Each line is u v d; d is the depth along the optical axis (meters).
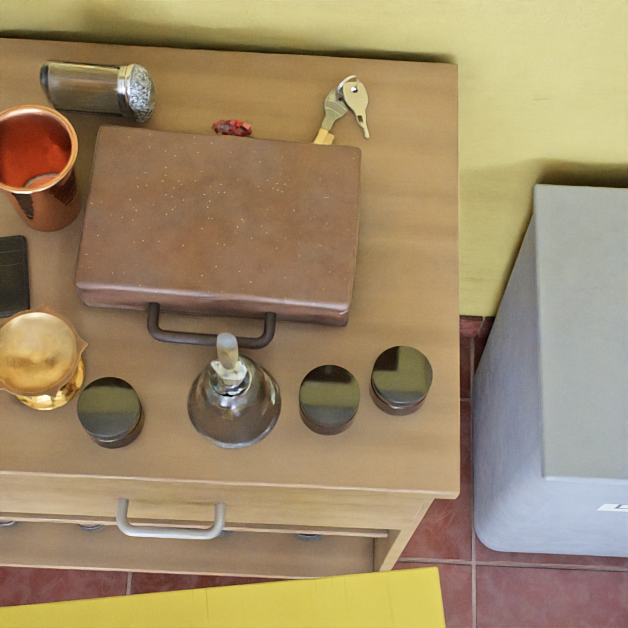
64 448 0.939
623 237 1.243
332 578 0.893
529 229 1.293
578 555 1.691
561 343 1.195
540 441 1.160
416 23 1.056
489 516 1.551
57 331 0.919
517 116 1.201
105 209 0.964
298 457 0.945
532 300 1.255
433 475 0.945
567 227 1.244
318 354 0.978
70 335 0.915
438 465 0.948
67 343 0.915
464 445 1.744
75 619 0.873
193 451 0.943
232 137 0.995
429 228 1.027
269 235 0.962
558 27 1.054
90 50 1.078
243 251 0.955
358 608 0.885
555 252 1.232
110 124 1.050
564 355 1.190
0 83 1.061
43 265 0.997
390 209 1.032
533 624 1.652
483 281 1.617
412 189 1.040
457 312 0.999
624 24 1.046
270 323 0.955
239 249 0.956
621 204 1.257
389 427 0.958
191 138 0.992
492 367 1.558
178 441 0.945
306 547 1.601
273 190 0.977
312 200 0.976
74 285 0.991
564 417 1.165
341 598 0.888
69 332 0.915
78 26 1.080
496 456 1.488
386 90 1.077
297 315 0.966
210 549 1.594
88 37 1.096
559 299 1.213
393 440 0.954
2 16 1.069
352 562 1.597
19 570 1.646
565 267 1.227
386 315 0.994
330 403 0.920
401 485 0.940
